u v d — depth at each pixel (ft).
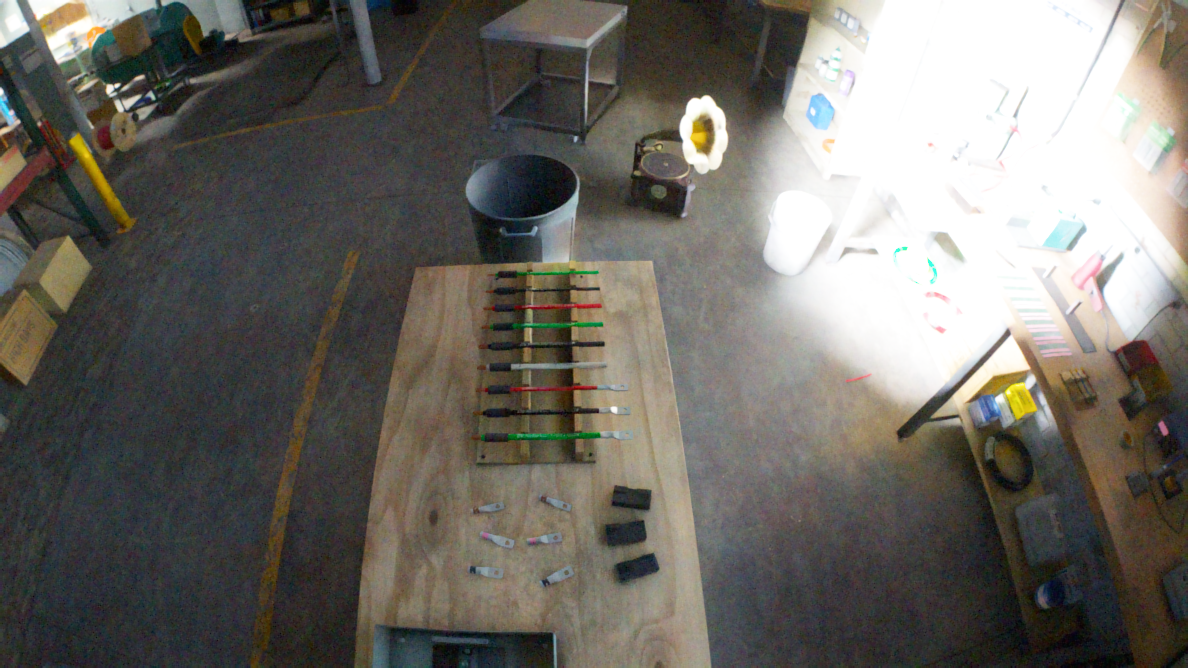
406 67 14.018
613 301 4.438
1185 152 2.845
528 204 7.279
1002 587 4.988
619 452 3.567
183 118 13.228
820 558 5.517
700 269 8.507
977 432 5.839
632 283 4.577
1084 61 4.090
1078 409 3.415
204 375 6.887
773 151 11.102
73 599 4.263
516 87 12.787
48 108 12.440
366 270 8.359
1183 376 3.195
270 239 8.918
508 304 4.110
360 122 11.763
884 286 8.453
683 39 15.771
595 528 3.218
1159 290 3.549
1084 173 4.589
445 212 9.326
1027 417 5.601
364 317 7.708
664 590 2.961
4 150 5.488
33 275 6.864
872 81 8.395
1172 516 2.608
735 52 15.282
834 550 5.570
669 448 3.591
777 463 6.341
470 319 4.281
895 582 5.240
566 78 12.446
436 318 4.280
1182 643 1.861
